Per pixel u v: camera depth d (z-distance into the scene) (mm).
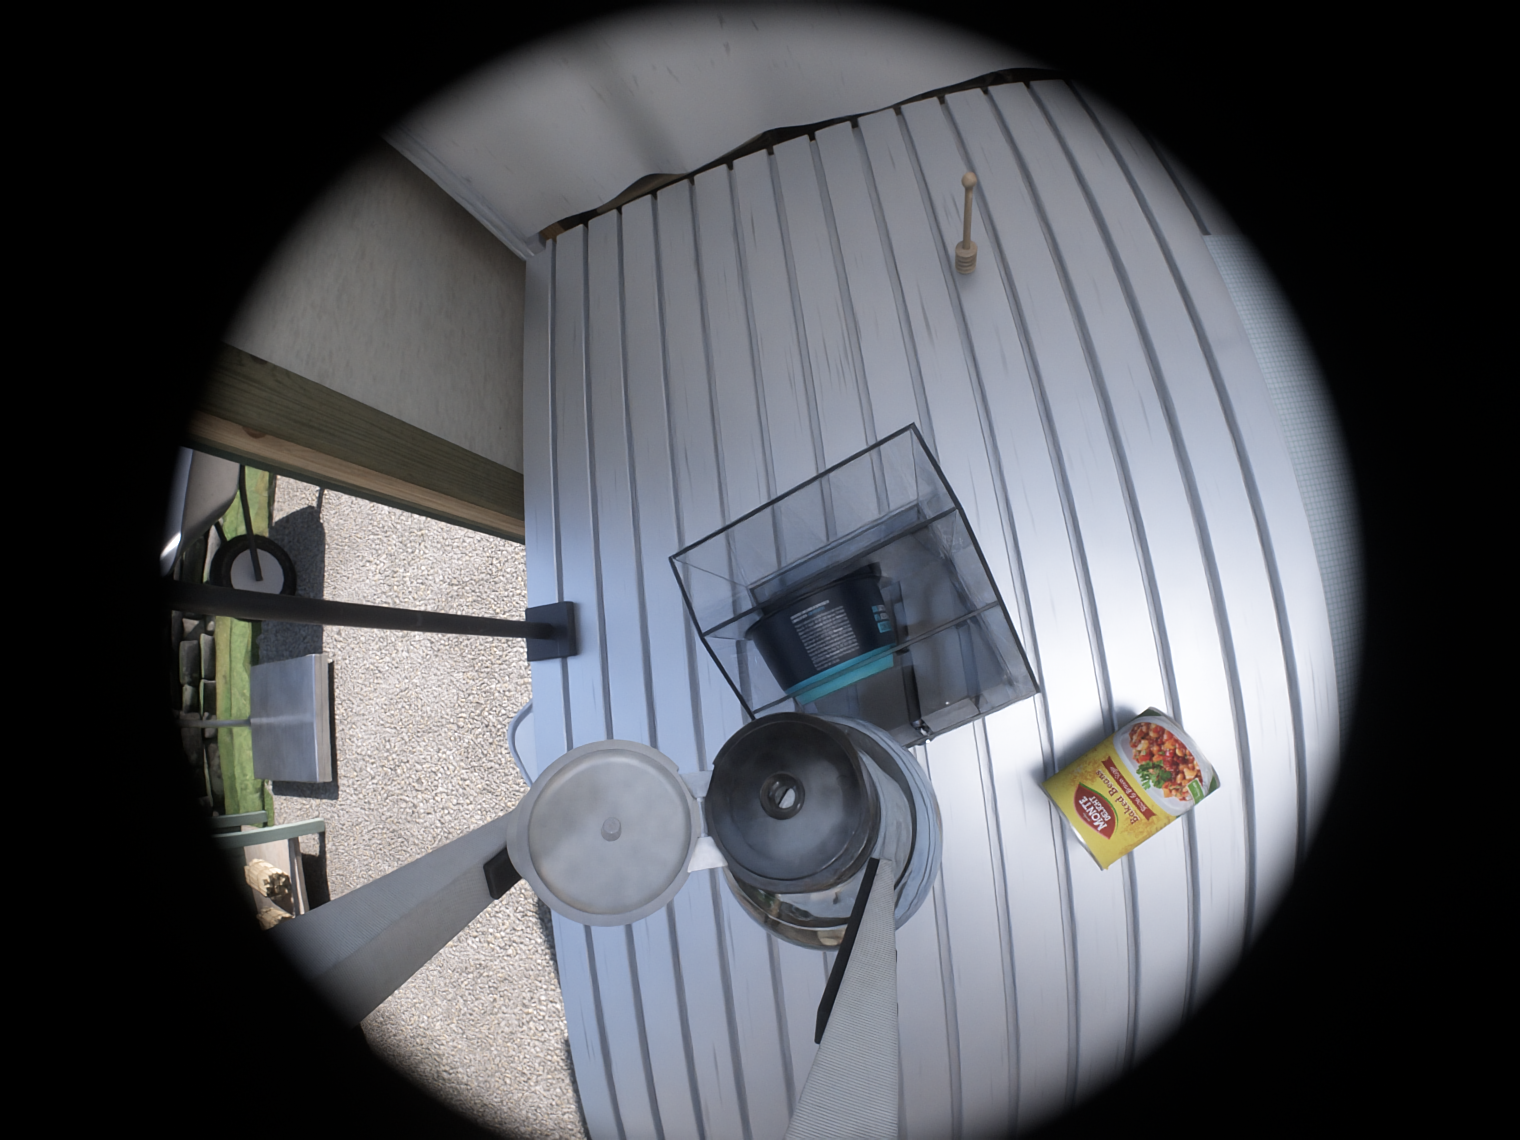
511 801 1425
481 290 711
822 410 506
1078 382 435
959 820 425
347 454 493
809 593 315
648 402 570
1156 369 421
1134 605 403
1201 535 401
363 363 518
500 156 544
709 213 579
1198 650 383
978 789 424
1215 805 365
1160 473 407
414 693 1590
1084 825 333
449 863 85
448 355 640
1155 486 407
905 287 494
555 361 637
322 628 1788
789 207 547
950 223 487
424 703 1571
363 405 510
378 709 1639
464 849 89
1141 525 409
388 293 555
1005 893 417
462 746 1503
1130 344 424
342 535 1808
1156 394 413
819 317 519
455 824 1481
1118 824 326
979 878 414
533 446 615
